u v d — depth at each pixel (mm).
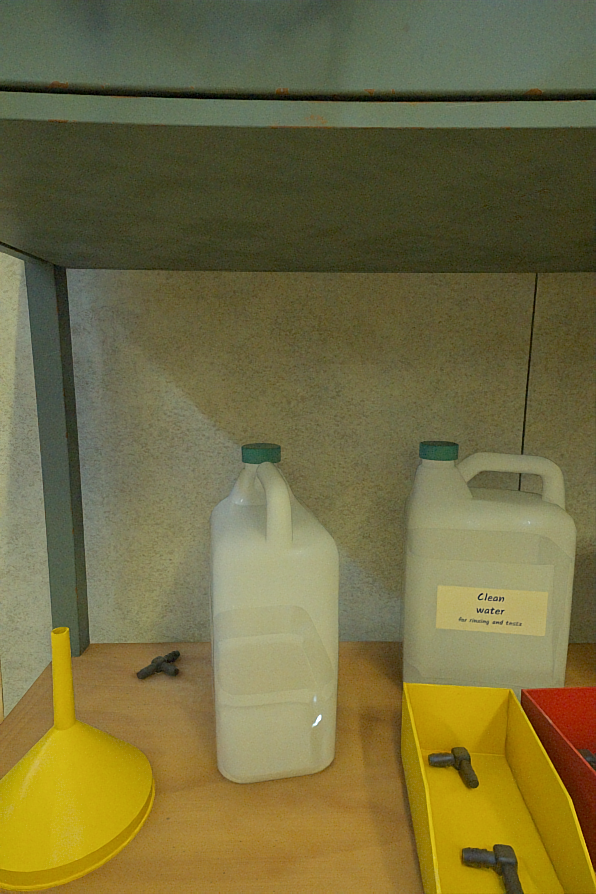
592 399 756
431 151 291
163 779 517
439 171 321
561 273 727
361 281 724
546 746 494
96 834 436
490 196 370
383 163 308
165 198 377
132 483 764
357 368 743
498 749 543
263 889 414
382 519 779
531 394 753
